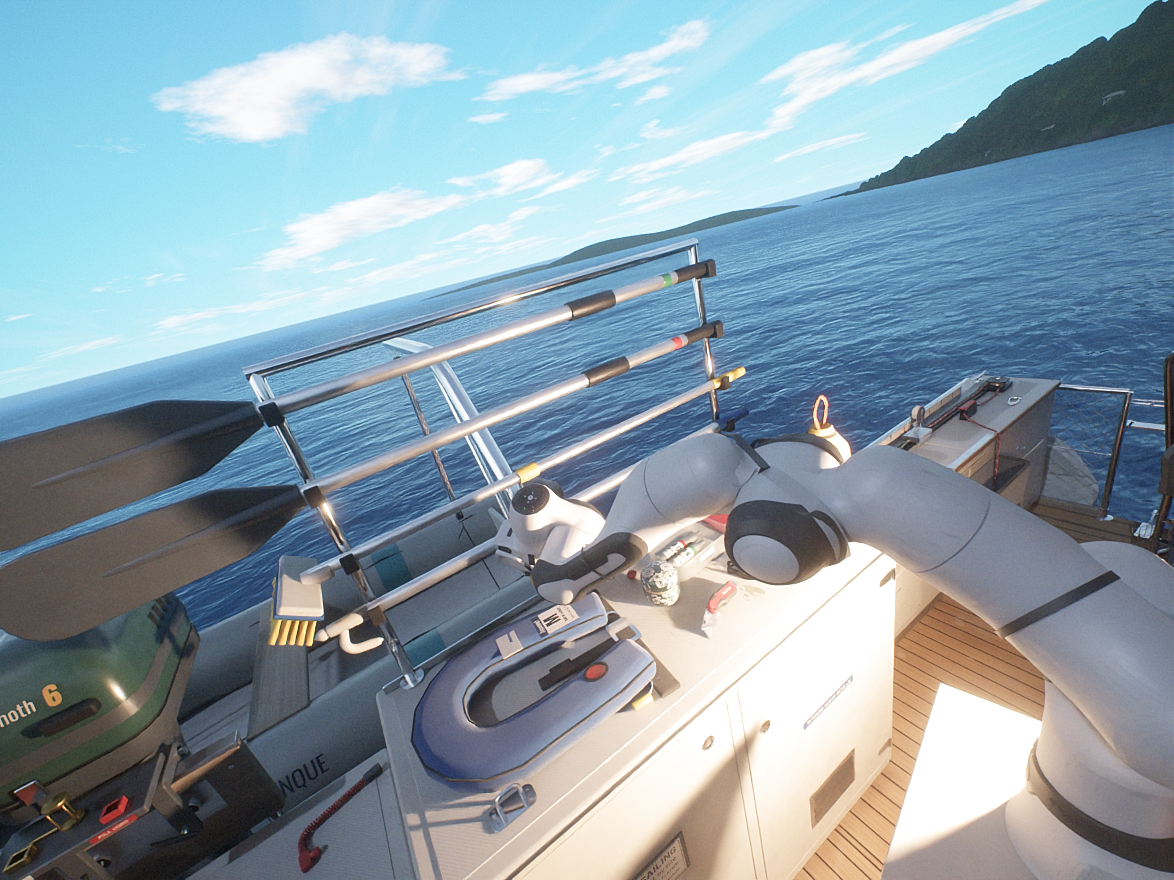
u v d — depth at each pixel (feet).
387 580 9.145
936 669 5.549
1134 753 1.205
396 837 2.957
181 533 2.466
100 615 2.365
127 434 2.273
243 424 2.479
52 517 2.199
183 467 2.412
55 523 2.208
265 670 6.915
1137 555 1.526
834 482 1.625
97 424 2.211
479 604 7.165
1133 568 1.476
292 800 5.458
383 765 3.444
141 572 2.414
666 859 2.955
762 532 1.573
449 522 9.964
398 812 3.102
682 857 3.048
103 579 2.341
